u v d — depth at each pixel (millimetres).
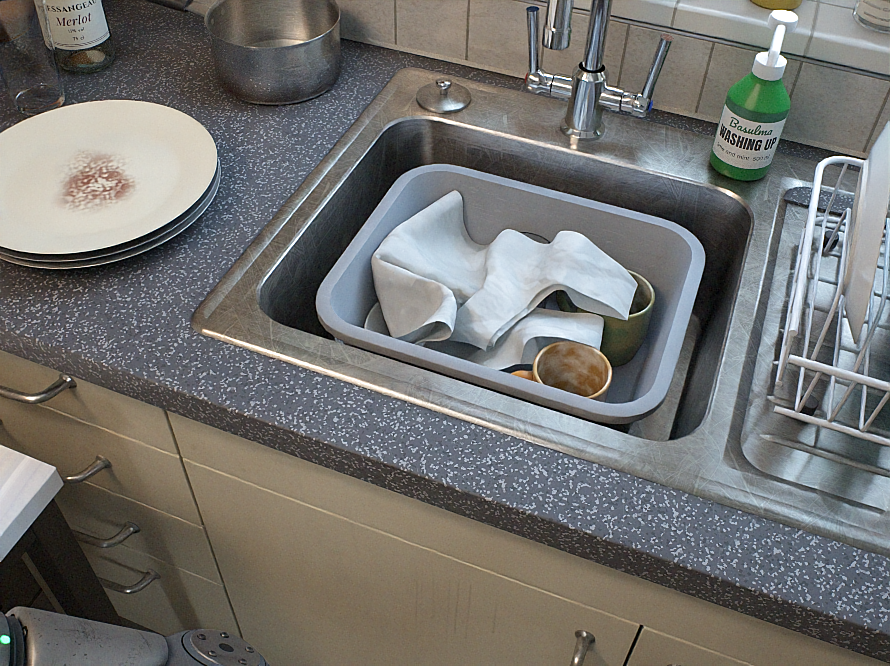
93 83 1095
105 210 883
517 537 791
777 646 756
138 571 1228
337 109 1066
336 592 1021
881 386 672
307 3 1126
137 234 841
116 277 854
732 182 983
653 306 970
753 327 828
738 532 678
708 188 980
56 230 860
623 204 1034
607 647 870
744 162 959
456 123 1050
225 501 965
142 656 444
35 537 825
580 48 1071
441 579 901
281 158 994
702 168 999
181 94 1081
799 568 657
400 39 1157
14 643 416
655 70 955
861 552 668
